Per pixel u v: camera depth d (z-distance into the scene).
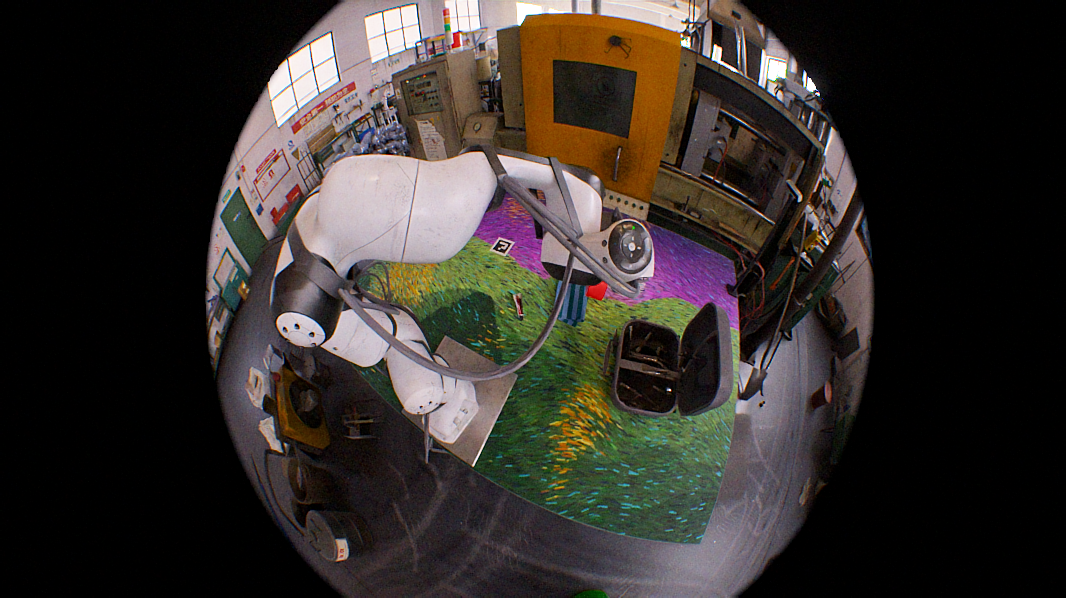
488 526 1.164
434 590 0.795
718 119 1.165
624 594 0.790
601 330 0.899
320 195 0.151
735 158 1.681
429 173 0.209
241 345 1.710
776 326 1.218
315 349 1.815
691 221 1.515
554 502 0.596
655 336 0.834
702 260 1.074
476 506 1.239
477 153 0.252
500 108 2.267
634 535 0.509
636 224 0.312
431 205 0.209
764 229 1.136
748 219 1.180
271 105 1.492
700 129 1.101
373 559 0.832
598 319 0.924
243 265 2.407
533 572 0.972
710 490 0.541
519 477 0.642
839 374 1.049
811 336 1.630
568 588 0.882
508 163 0.276
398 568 0.850
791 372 1.481
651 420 0.713
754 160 1.192
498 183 0.255
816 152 0.487
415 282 1.049
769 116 0.633
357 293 0.306
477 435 0.700
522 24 0.849
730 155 1.697
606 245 0.316
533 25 0.833
